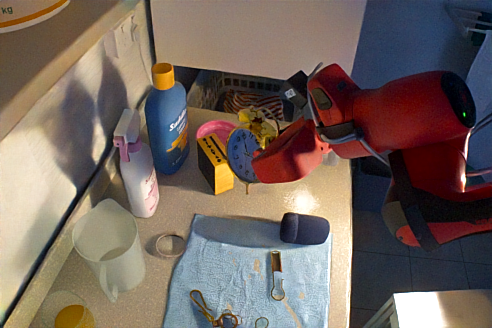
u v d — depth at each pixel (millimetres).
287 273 668
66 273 657
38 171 612
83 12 324
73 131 713
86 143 770
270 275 665
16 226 559
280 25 889
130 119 639
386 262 1571
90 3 342
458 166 390
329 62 916
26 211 585
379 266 1557
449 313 693
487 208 318
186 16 937
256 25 905
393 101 393
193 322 590
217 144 818
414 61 1523
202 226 758
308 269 673
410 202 371
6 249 535
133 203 742
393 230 394
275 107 1494
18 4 285
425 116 363
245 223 764
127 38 815
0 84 232
